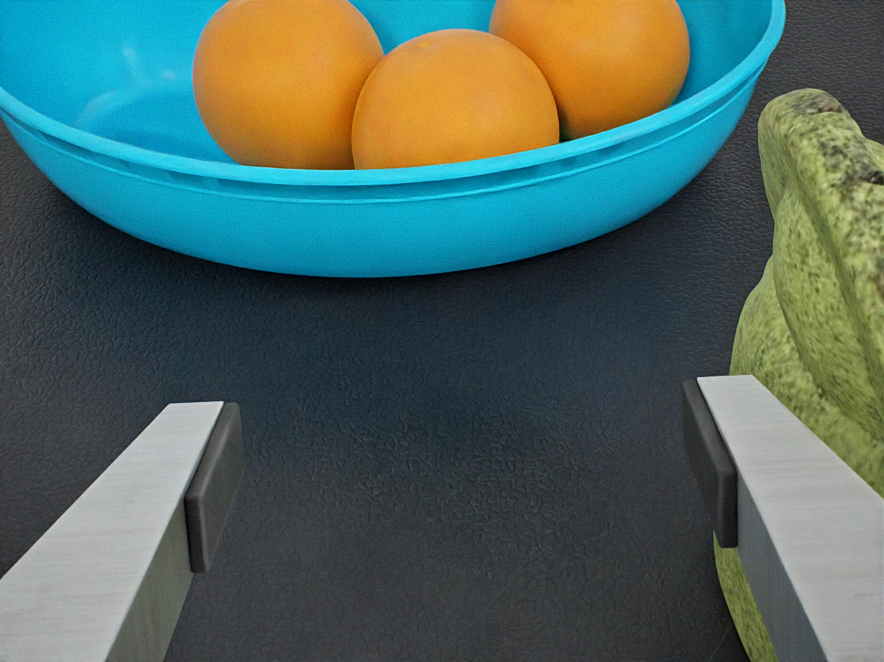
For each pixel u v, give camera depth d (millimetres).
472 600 331
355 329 391
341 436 366
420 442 364
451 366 381
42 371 384
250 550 343
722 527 180
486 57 376
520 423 367
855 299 238
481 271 404
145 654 157
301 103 392
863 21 477
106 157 374
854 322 247
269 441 365
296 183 360
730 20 428
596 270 403
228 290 402
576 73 401
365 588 334
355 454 362
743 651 319
